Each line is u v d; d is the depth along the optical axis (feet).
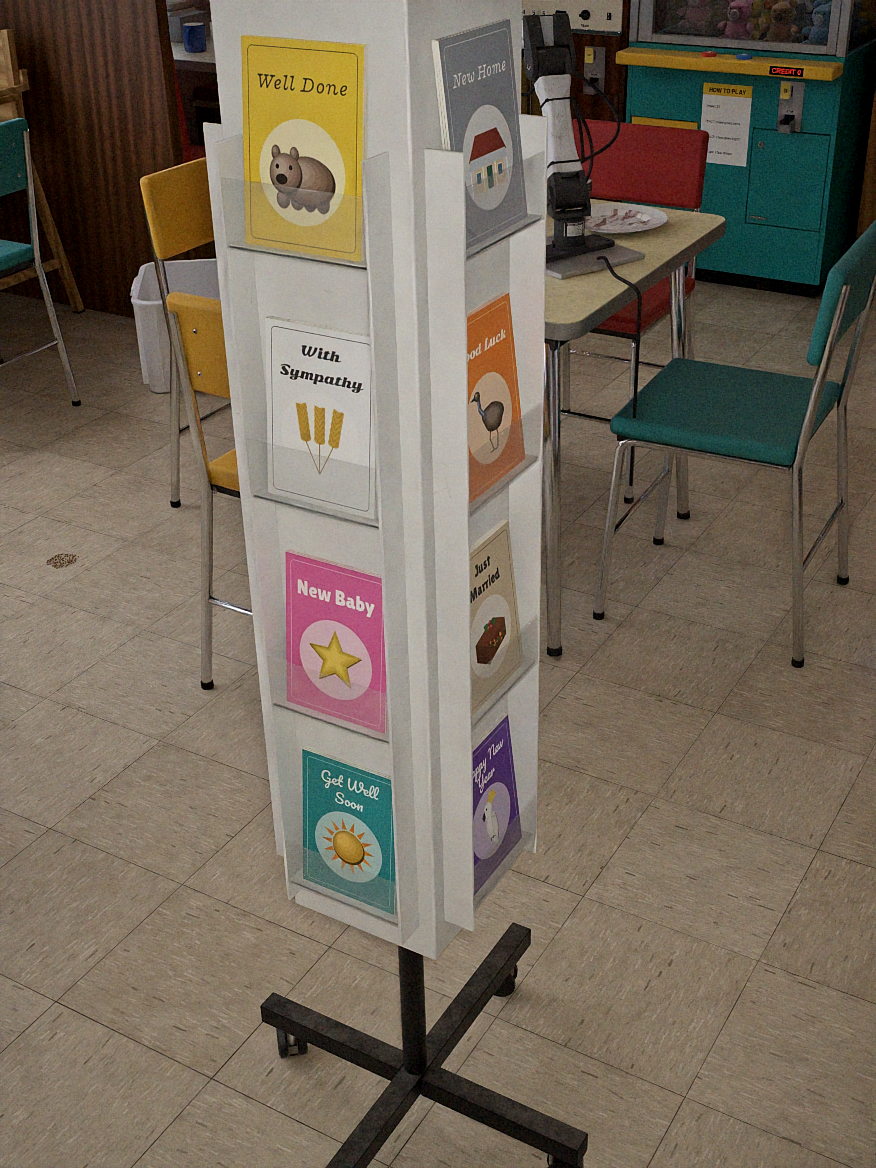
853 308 9.044
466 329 4.154
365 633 4.746
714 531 11.329
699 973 7.203
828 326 8.508
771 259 16.096
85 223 15.768
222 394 8.395
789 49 14.994
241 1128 6.436
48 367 14.763
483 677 4.969
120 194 15.320
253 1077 6.686
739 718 9.112
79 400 13.836
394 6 3.731
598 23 16.313
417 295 4.111
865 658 9.689
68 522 11.691
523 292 4.580
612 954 7.330
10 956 7.403
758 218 15.922
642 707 9.240
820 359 8.627
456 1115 6.474
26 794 8.579
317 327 4.307
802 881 7.778
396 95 3.844
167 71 14.356
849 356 9.704
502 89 4.170
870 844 8.031
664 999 7.056
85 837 8.221
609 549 9.914
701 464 12.413
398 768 4.887
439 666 4.801
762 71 14.873
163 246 10.774
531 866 7.928
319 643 4.867
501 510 4.949
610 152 11.922
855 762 8.689
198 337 8.226
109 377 14.484
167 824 8.307
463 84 3.984
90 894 7.801
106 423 13.459
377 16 3.769
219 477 8.864
